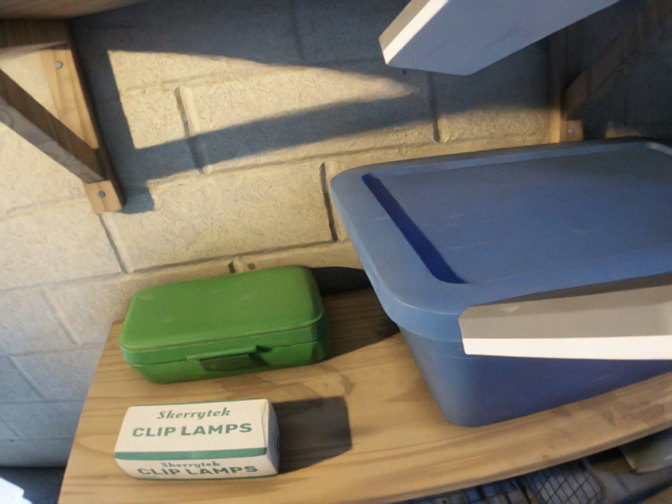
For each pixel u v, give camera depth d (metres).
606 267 0.283
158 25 0.429
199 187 0.534
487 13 0.072
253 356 0.479
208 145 0.509
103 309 0.604
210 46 0.451
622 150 0.515
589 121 0.553
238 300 0.512
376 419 0.424
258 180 0.540
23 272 0.556
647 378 0.410
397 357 0.503
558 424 0.386
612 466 0.699
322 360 0.511
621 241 0.324
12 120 0.322
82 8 0.344
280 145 0.522
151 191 0.528
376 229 0.367
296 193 0.556
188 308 0.506
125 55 0.440
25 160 0.480
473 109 0.528
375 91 0.503
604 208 0.377
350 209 0.408
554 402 0.394
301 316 0.476
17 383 0.659
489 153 0.514
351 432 0.412
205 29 0.440
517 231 0.356
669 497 0.605
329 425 0.423
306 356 0.492
